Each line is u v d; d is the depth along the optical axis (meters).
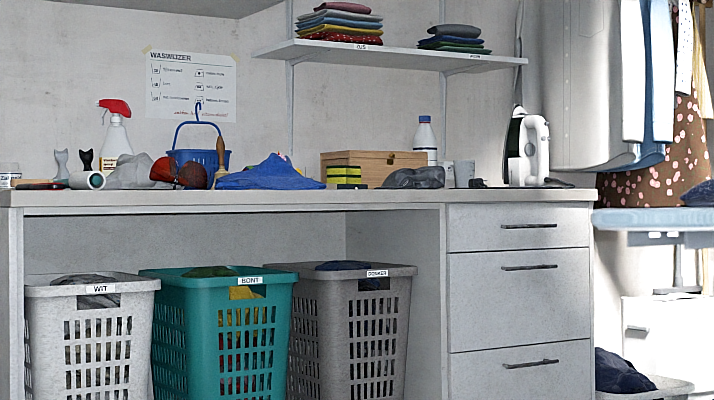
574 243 3.066
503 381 2.913
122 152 2.779
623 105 3.133
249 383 2.588
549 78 3.471
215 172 2.897
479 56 3.231
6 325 2.212
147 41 2.958
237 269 2.978
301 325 2.841
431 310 2.861
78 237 2.821
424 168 2.952
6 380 2.214
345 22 3.003
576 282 3.068
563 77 3.411
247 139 3.126
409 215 2.955
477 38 3.611
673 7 3.477
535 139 3.225
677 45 3.469
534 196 2.954
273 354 2.621
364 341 2.768
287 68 3.198
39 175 2.790
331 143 3.285
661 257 4.102
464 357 2.839
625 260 3.993
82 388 2.359
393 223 3.030
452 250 2.821
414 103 3.462
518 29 3.569
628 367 3.385
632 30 3.156
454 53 3.179
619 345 3.970
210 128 3.061
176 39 3.006
